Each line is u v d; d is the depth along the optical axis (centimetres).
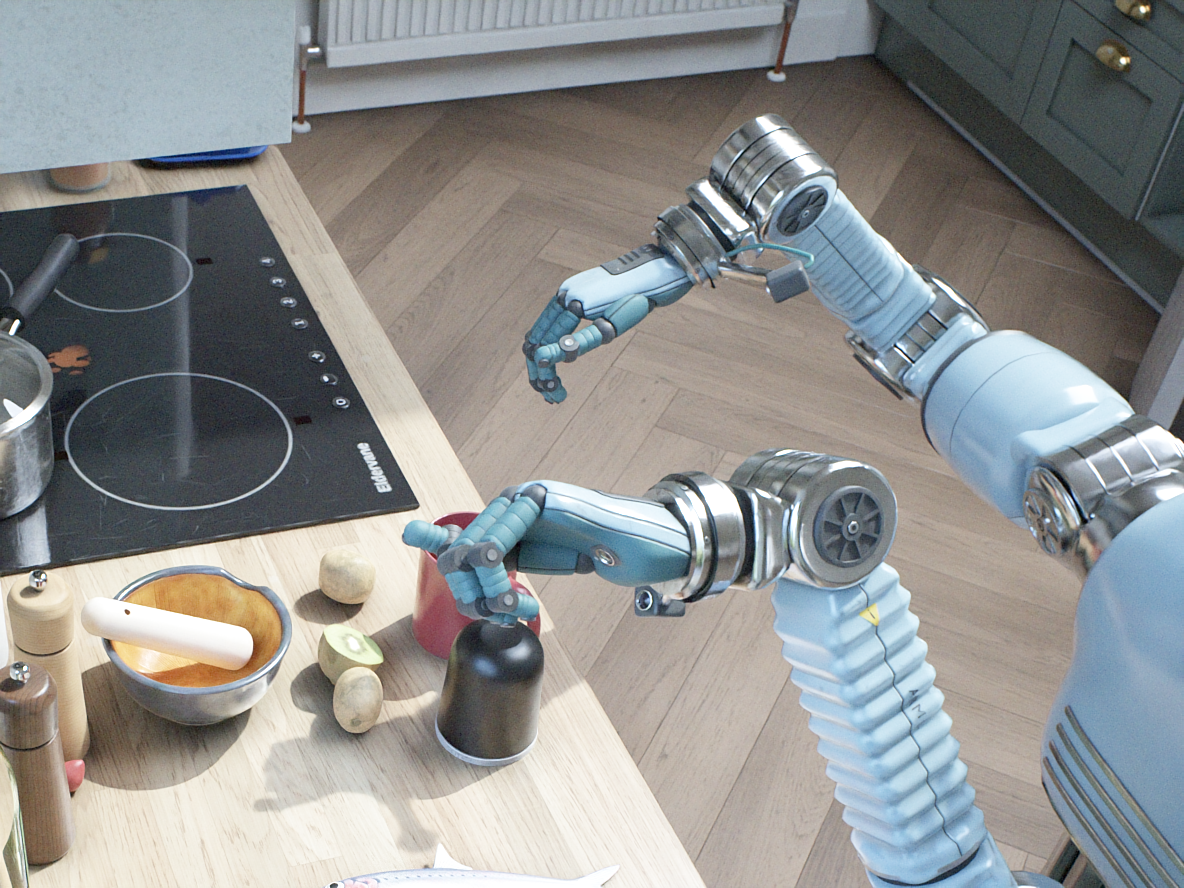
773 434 326.8
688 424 327.7
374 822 135.7
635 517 85.8
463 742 139.4
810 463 89.4
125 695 143.8
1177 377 291.7
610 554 87.1
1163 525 117.9
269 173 202.8
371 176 384.9
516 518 84.2
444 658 148.3
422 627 147.9
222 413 169.8
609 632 287.3
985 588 299.6
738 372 340.1
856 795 98.8
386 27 383.6
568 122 406.3
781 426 328.7
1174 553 115.9
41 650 128.8
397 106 407.6
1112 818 123.3
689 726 273.3
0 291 182.4
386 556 157.3
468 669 134.9
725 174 125.0
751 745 271.1
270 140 97.1
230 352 176.8
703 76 425.6
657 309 354.0
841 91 423.7
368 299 351.4
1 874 106.5
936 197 390.6
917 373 145.9
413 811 136.6
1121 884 124.2
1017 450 132.6
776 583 95.3
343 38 382.4
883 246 137.0
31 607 126.2
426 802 137.3
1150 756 118.3
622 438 323.7
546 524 86.1
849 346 151.3
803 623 93.6
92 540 156.0
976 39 392.1
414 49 389.2
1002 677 284.4
